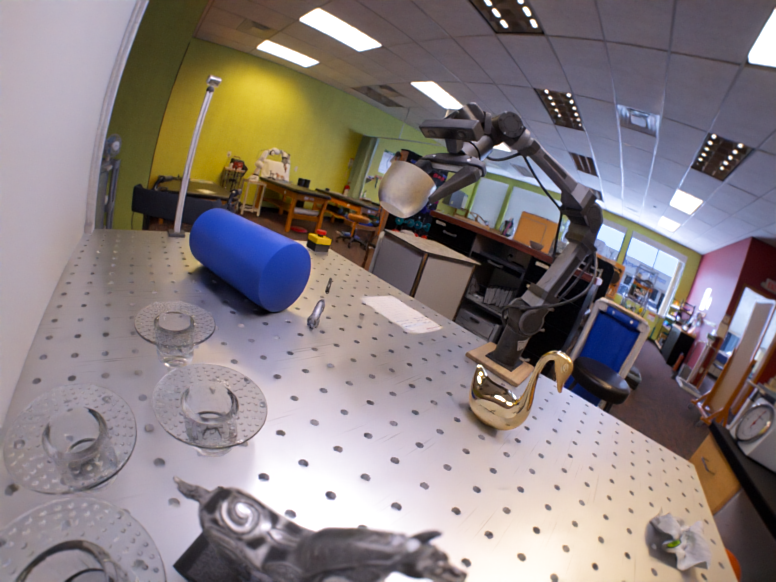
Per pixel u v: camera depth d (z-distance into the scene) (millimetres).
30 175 190
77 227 486
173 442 239
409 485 305
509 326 671
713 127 1656
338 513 243
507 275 2431
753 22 617
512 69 3015
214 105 4511
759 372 2671
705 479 522
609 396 1106
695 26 904
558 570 197
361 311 760
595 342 1639
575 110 3389
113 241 607
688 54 1156
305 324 604
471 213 10830
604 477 359
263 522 111
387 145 7937
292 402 382
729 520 359
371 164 7877
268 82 5010
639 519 262
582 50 1945
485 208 11415
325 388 436
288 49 4104
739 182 2046
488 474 347
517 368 680
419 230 2924
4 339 148
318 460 304
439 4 2126
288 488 253
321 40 3592
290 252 568
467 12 2131
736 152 1771
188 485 120
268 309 576
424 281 1572
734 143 1647
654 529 239
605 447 445
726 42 840
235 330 491
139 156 1892
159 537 140
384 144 7853
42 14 112
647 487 331
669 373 4229
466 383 575
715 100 1348
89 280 408
